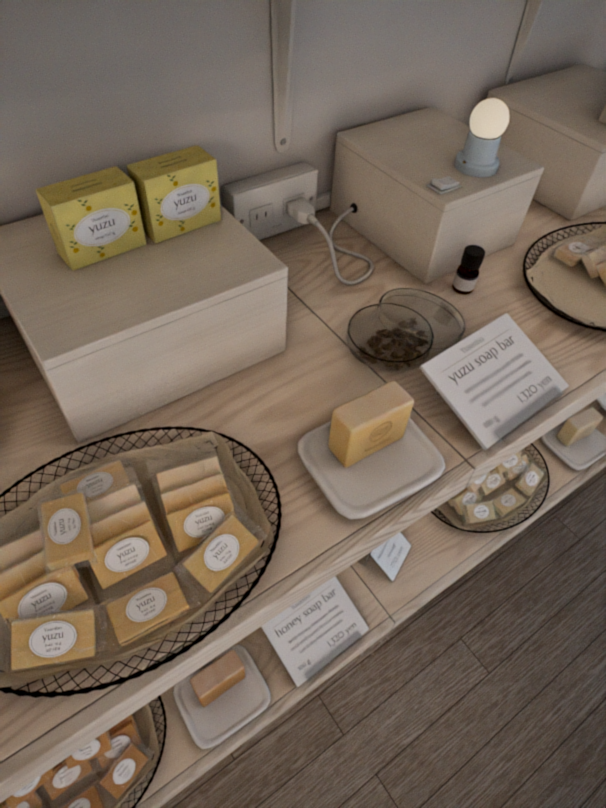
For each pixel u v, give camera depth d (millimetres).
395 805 1237
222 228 524
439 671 1422
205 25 513
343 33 600
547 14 761
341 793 1247
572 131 699
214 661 744
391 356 567
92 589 399
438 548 878
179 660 374
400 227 642
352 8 587
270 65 576
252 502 448
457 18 676
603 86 799
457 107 779
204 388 532
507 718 1359
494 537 895
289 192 664
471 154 601
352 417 431
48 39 450
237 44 542
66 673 360
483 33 716
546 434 1019
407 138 664
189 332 470
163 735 685
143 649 371
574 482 970
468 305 629
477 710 1368
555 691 1403
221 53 539
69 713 351
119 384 462
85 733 351
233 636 397
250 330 514
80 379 434
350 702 1367
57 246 474
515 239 704
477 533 898
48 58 459
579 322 605
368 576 843
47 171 517
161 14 486
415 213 612
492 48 743
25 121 479
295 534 437
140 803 652
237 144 614
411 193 604
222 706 710
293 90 608
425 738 1324
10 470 464
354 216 705
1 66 444
